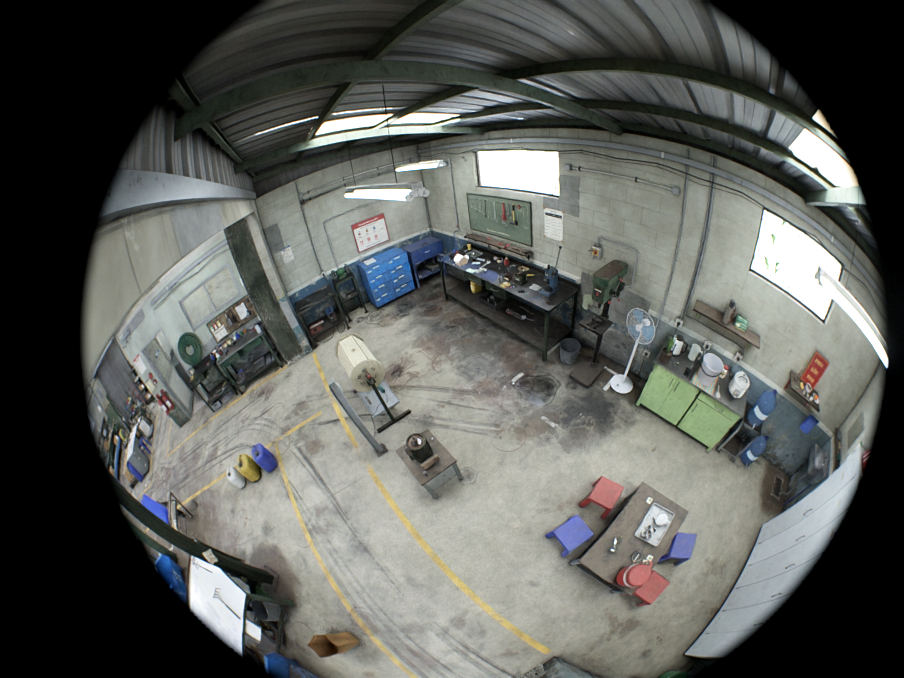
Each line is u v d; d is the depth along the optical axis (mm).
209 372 3313
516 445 2875
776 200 993
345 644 800
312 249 4192
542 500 2336
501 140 3089
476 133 3193
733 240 1628
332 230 4302
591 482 2400
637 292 2875
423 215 5464
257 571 1164
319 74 518
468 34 571
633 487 2245
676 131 1548
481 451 2856
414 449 2097
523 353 3984
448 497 2447
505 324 4211
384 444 2976
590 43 534
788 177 775
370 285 4886
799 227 870
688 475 2146
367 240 4885
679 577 1247
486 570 1802
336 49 468
